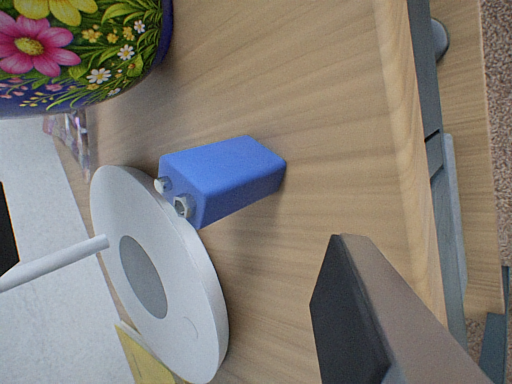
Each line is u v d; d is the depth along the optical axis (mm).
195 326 191
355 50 90
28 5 86
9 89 98
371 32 86
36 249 345
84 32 100
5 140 329
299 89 107
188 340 207
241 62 121
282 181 126
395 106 88
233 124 135
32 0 86
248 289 168
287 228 133
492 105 677
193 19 132
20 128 339
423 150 102
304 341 149
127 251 237
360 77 92
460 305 230
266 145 126
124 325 369
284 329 157
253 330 178
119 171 199
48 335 350
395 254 102
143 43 124
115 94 138
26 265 224
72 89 113
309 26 97
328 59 97
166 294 209
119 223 231
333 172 108
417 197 95
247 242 155
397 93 87
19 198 335
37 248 345
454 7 507
